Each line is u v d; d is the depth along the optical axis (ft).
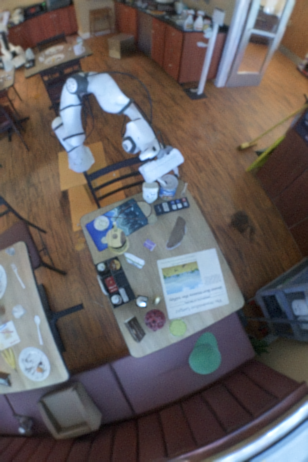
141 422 3.043
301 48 8.970
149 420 3.036
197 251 3.369
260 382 2.820
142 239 3.417
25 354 2.764
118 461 1.994
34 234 5.945
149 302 3.119
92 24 9.389
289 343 4.009
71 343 5.040
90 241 3.394
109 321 5.258
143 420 3.093
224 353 3.689
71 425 2.896
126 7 7.314
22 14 7.646
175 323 2.987
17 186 6.461
